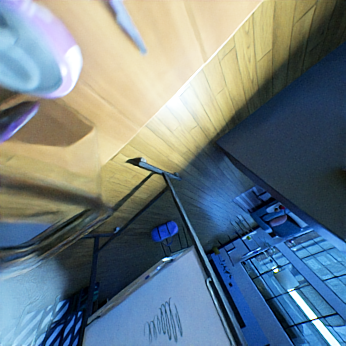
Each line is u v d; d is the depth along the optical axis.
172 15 0.218
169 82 0.269
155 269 0.897
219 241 5.684
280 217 3.406
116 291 4.655
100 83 0.236
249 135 1.282
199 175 1.833
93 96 0.244
